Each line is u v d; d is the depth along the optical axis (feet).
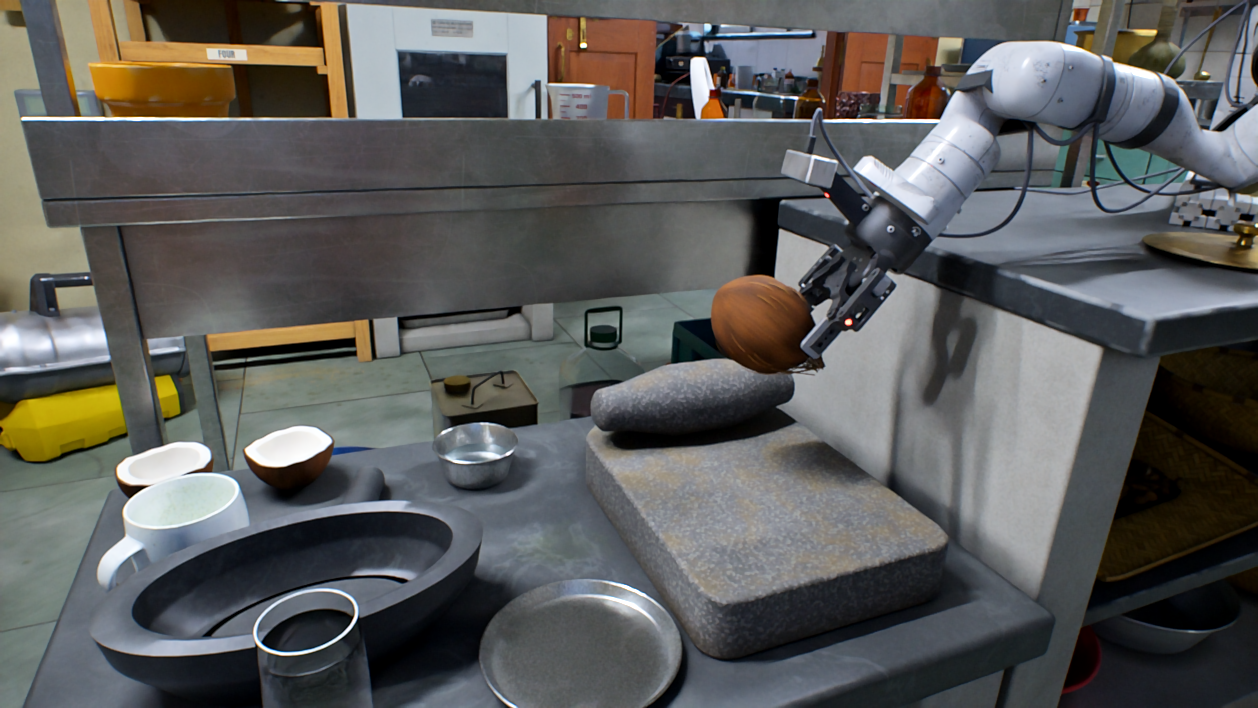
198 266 2.914
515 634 2.243
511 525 2.773
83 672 2.063
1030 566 2.560
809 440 3.011
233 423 7.173
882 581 2.313
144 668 1.797
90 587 2.384
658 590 2.430
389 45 7.739
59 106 2.546
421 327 9.239
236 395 7.746
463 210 3.120
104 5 6.705
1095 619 2.855
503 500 2.927
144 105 2.749
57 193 2.571
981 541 2.746
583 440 3.407
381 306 3.235
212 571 2.161
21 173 8.412
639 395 2.845
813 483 2.702
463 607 2.354
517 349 9.217
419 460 3.192
